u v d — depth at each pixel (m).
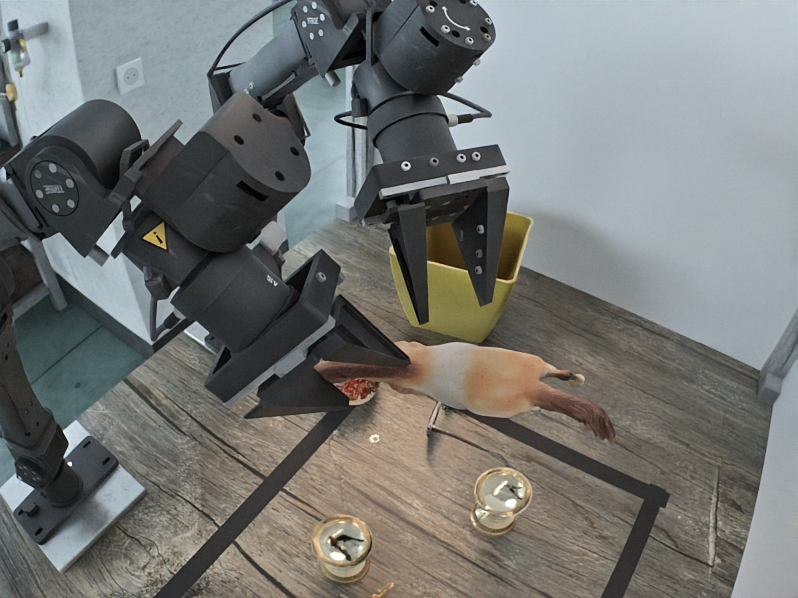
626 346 0.938
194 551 0.622
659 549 0.644
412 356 0.424
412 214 0.375
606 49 0.761
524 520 0.687
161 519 0.650
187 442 0.749
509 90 0.897
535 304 1.010
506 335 0.947
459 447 0.774
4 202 0.282
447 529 0.675
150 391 0.812
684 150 0.781
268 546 0.641
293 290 0.351
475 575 0.626
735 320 0.881
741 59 0.644
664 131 0.784
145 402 0.795
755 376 0.886
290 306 0.339
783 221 0.736
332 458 0.750
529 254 1.070
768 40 0.600
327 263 0.364
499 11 0.819
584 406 0.384
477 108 0.445
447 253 1.010
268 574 0.611
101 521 0.620
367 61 0.382
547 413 0.824
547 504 0.705
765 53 0.615
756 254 0.795
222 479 0.709
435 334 0.942
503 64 0.874
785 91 0.627
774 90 0.637
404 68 0.367
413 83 0.375
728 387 0.867
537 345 0.932
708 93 0.706
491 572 0.629
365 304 0.990
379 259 1.088
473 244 0.434
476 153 0.393
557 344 0.936
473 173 0.387
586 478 0.736
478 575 0.626
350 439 0.776
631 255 0.942
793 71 0.602
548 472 0.744
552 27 0.788
